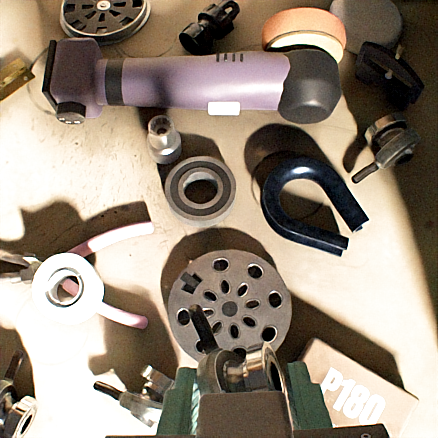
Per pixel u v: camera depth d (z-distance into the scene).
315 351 0.392
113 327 0.425
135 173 0.475
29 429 0.394
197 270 0.428
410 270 0.442
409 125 0.462
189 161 0.461
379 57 0.466
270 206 0.437
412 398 0.378
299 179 0.473
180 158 0.481
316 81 0.436
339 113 0.498
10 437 0.355
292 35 0.446
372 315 0.428
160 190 0.469
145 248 0.450
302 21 0.443
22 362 0.413
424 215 0.460
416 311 0.428
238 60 0.449
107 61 0.457
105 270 0.442
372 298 0.433
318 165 0.451
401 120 0.448
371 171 0.458
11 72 0.504
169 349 0.419
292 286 0.437
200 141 0.487
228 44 0.528
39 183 0.472
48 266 0.410
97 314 0.429
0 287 0.436
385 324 0.425
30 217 0.460
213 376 0.261
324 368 0.387
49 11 0.548
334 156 0.481
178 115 0.497
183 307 0.417
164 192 0.468
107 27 0.523
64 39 0.452
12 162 0.480
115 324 0.426
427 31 0.538
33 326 0.424
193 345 0.406
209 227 0.456
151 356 0.416
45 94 0.447
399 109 0.499
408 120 0.496
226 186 0.453
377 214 0.460
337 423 0.372
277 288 0.423
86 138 0.489
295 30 0.446
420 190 0.469
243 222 0.458
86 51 0.447
